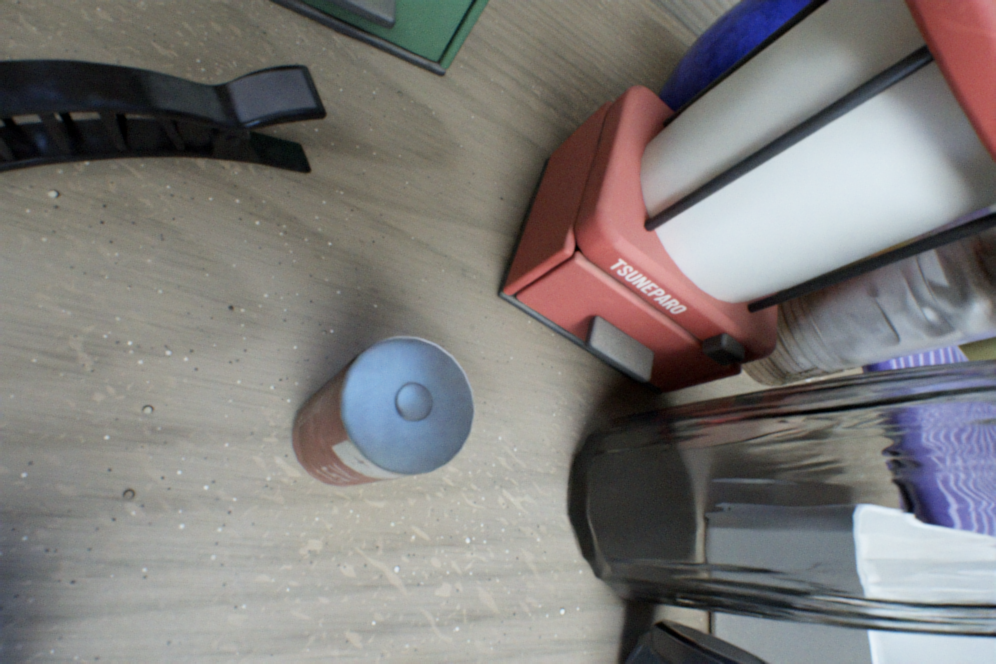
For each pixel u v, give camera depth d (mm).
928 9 106
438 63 234
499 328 213
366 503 162
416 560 166
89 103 118
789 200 148
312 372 165
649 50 363
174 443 139
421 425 117
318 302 174
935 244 151
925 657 266
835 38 131
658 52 370
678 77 283
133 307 144
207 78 176
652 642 176
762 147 143
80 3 160
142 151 141
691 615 224
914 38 117
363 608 153
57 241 138
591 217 173
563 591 192
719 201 161
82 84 119
